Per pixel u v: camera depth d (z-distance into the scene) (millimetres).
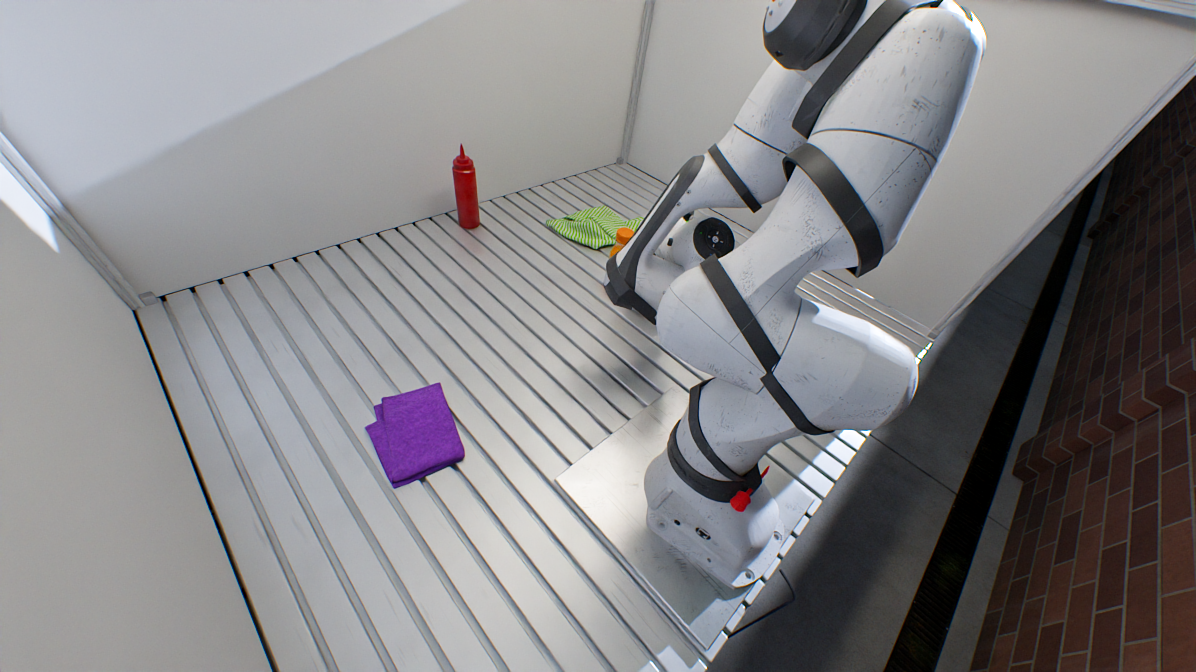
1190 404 1277
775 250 387
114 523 361
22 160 618
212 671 371
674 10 1187
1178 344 1537
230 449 662
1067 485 1497
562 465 699
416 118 975
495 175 1213
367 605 535
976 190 902
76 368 459
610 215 1246
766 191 566
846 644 1273
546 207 1259
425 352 826
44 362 405
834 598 1358
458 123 1049
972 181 900
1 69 573
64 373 429
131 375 604
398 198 1057
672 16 1198
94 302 635
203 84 711
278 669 484
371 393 748
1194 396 1286
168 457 557
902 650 1281
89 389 459
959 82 333
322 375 761
